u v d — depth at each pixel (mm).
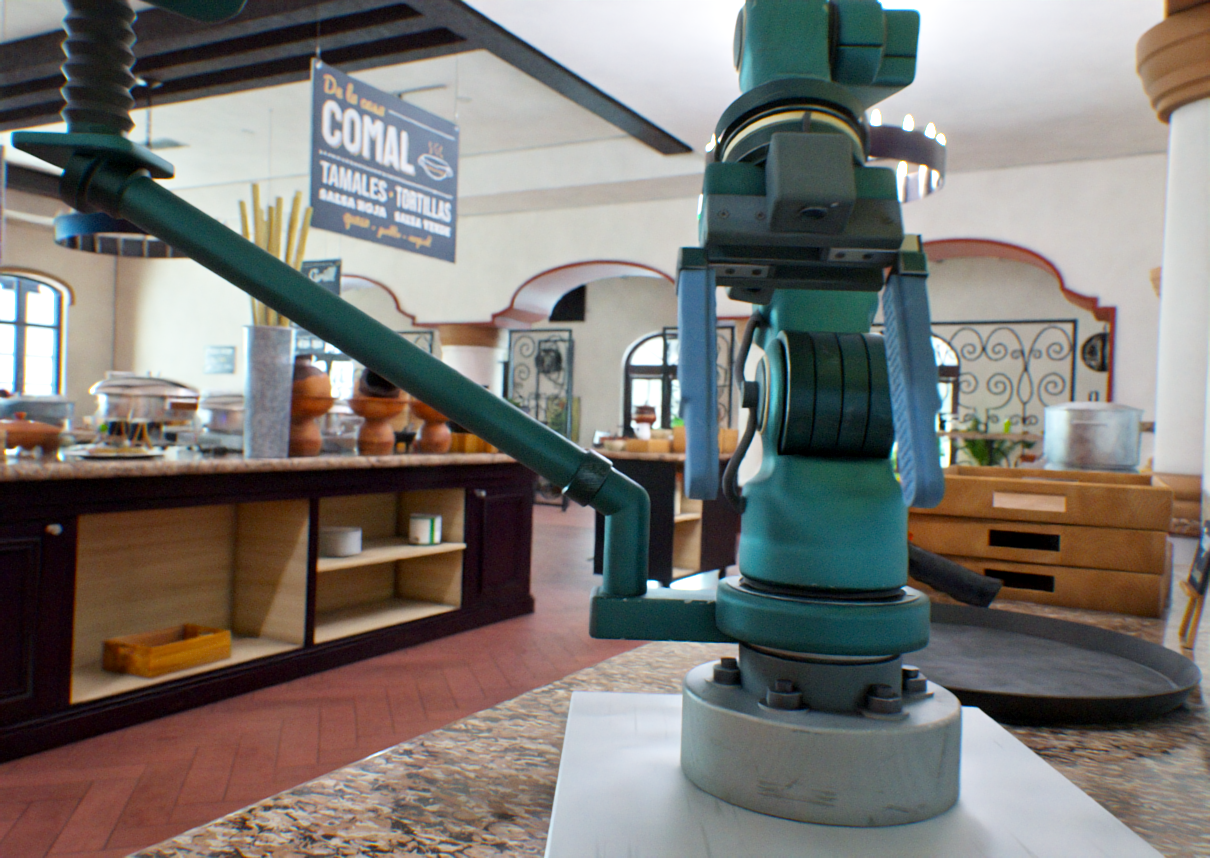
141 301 14912
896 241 404
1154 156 8519
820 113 420
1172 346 2638
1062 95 7167
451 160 5021
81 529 3768
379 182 4569
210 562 4276
